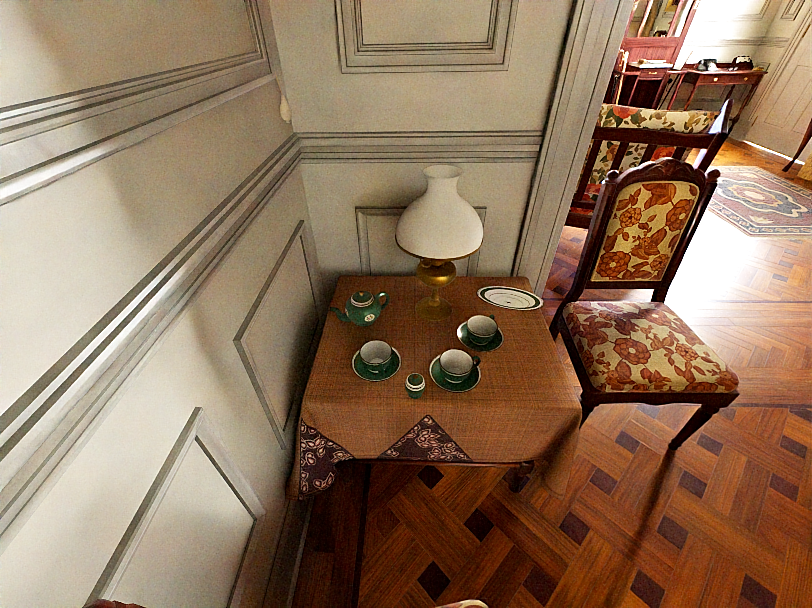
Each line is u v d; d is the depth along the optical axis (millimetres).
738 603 1039
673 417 1517
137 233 488
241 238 761
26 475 335
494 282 1318
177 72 555
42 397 350
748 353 1790
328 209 1282
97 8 422
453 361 993
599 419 1516
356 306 1095
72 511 398
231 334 746
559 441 1003
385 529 1206
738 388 1626
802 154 3930
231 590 759
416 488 1308
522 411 910
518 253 1332
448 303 1208
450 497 1282
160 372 536
